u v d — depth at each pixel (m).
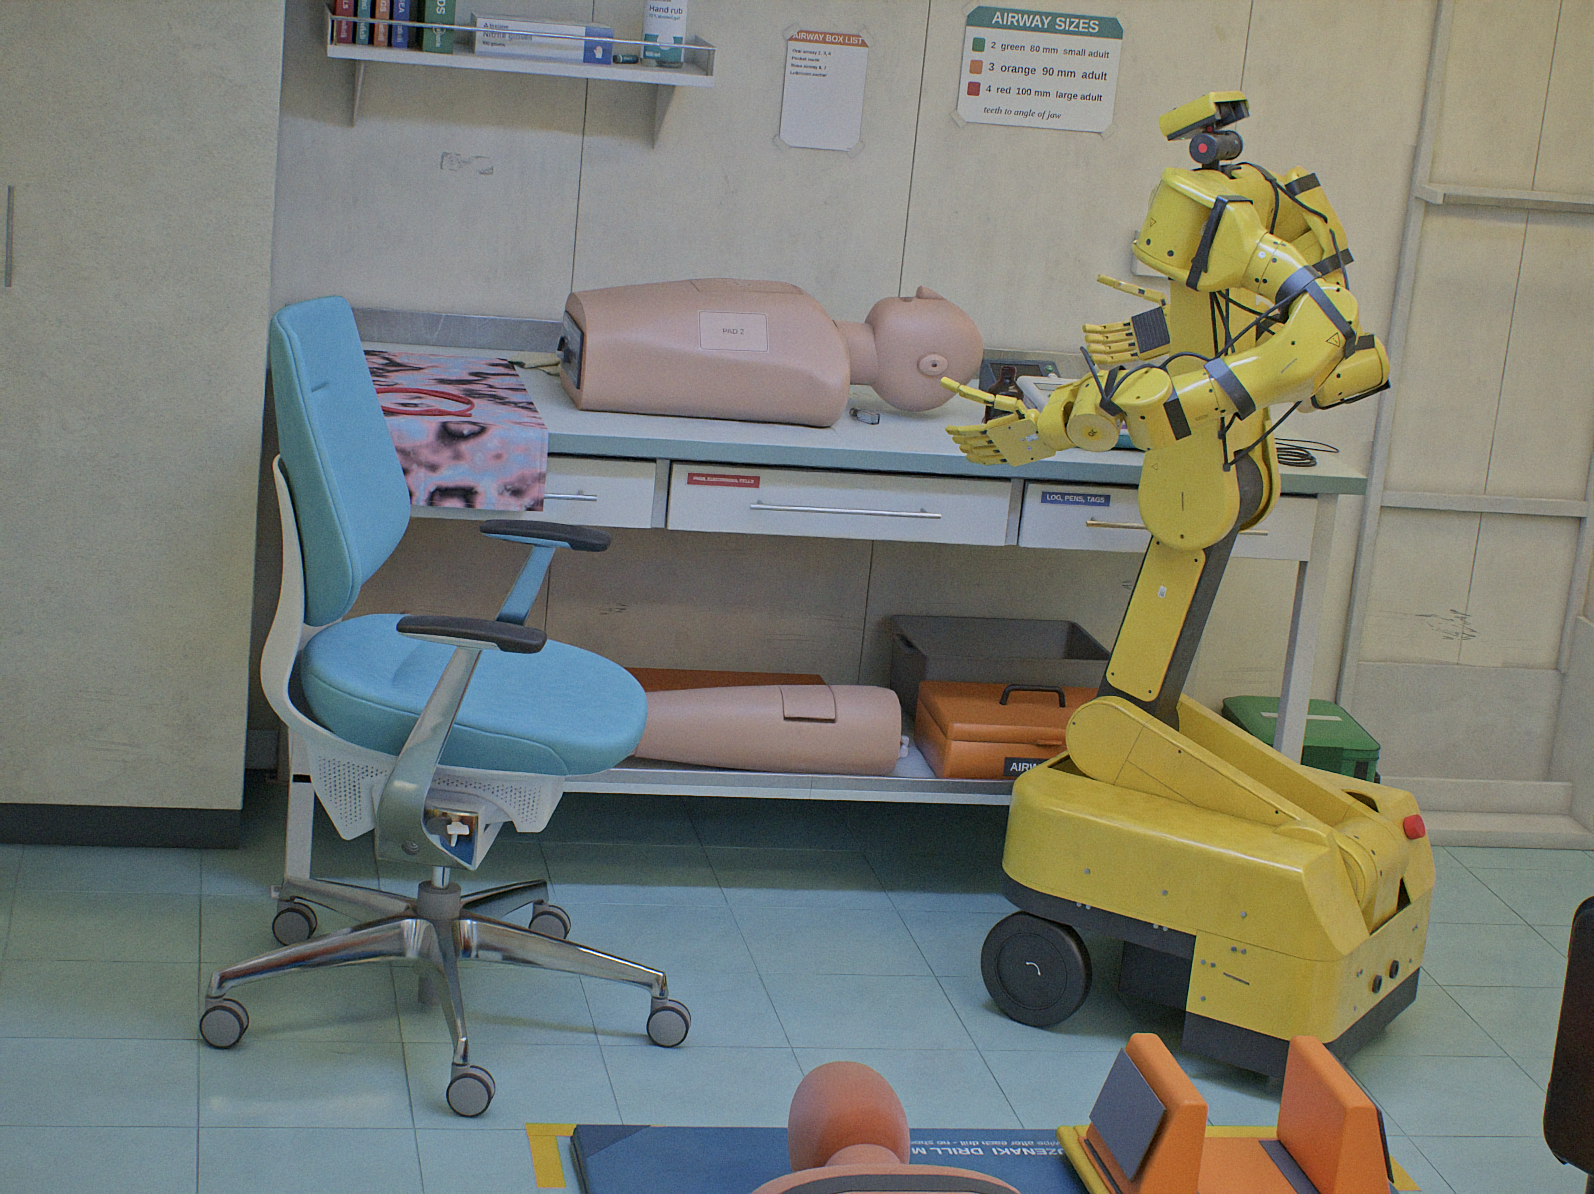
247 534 4.987
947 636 5.737
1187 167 5.652
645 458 5.040
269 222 4.860
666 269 5.513
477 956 4.541
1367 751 5.649
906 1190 3.639
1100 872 4.647
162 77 4.769
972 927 5.181
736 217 5.513
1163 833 4.593
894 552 5.742
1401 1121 4.562
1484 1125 4.578
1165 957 4.768
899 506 5.008
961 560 5.772
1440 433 5.893
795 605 5.732
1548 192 5.791
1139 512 5.093
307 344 4.393
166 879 5.026
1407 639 5.997
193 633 5.014
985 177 5.583
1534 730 6.086
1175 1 5.564
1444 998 5.074
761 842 5.495
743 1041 4.609
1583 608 6.053
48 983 4.563
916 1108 4.433
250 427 4.942
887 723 5.156
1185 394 4.331
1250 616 5.918
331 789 4.438
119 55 4.748
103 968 4.639
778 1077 4.492
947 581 5.778
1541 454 5.947
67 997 4.519
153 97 4.774
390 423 4.778
